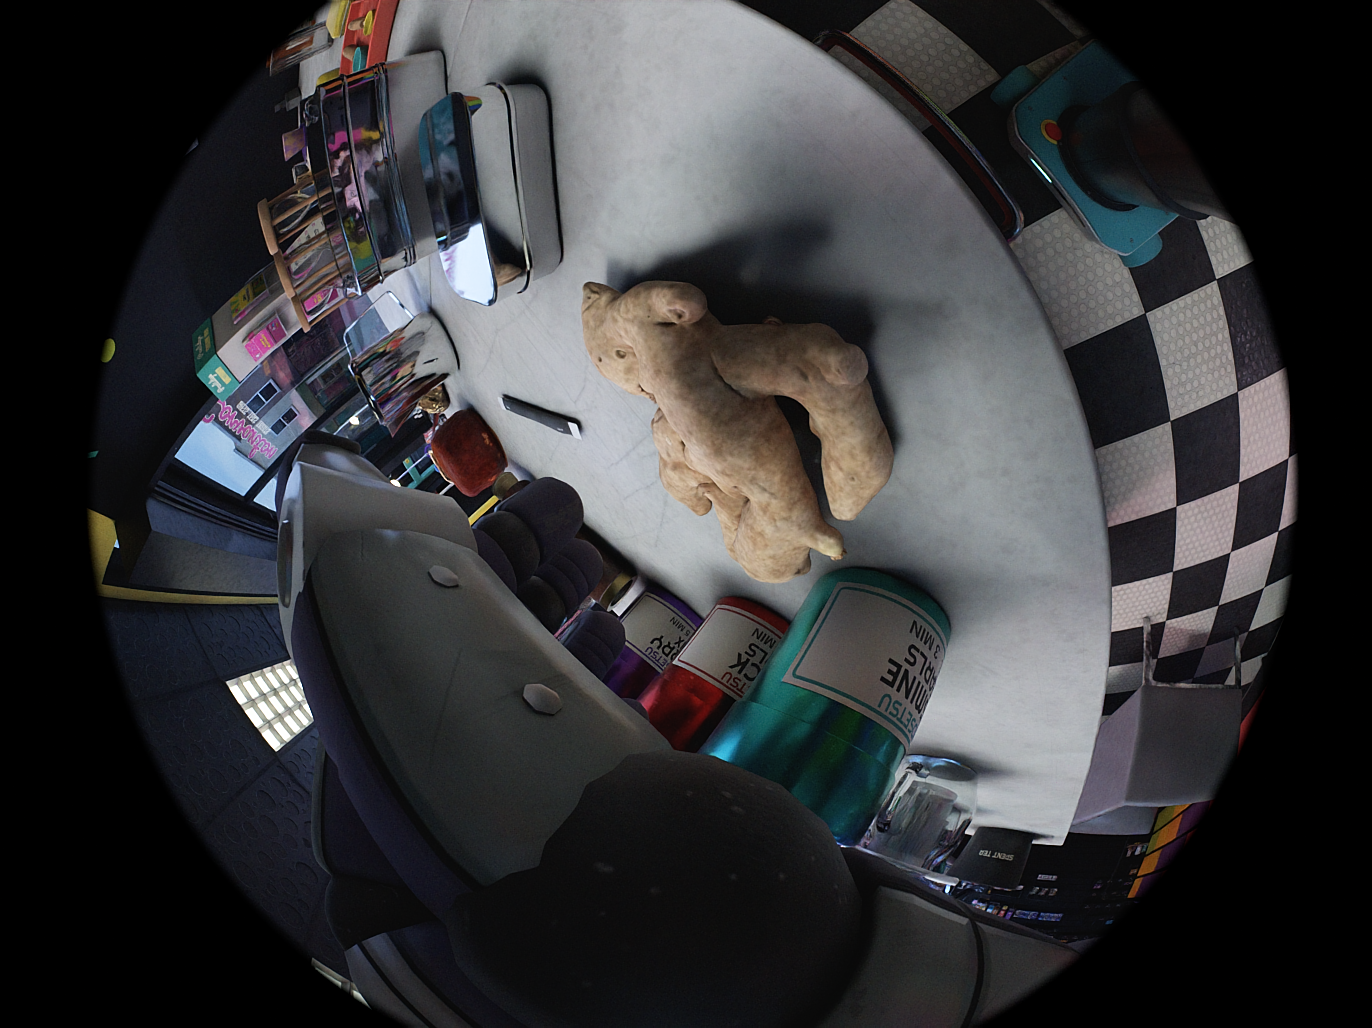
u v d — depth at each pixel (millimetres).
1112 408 531
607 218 120
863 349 101
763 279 105
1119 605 717
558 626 78
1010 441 85
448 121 72
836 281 92
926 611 138
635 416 195
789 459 118
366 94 59
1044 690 122
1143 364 402
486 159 86
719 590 271
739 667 217
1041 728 136
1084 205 250
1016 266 57
